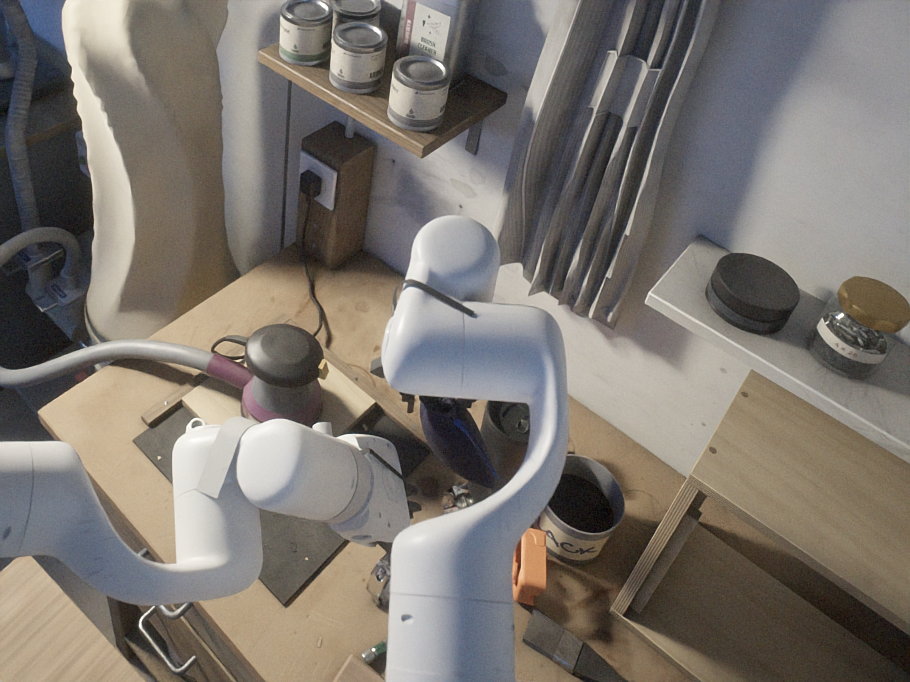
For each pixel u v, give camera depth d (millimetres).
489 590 525
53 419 1186
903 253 877
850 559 784
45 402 2049
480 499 1102
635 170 1023
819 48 855
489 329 611
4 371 1346
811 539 797
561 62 996
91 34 1233
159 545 1051
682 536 905
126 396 1228
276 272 1464
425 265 658
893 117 832
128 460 1143
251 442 705
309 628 985
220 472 704
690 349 1120
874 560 785
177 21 1234
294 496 675
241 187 1778
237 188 1792
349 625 992
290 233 1713
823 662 990
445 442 890
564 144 1082
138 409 1211
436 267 654
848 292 843
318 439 717
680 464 1214
